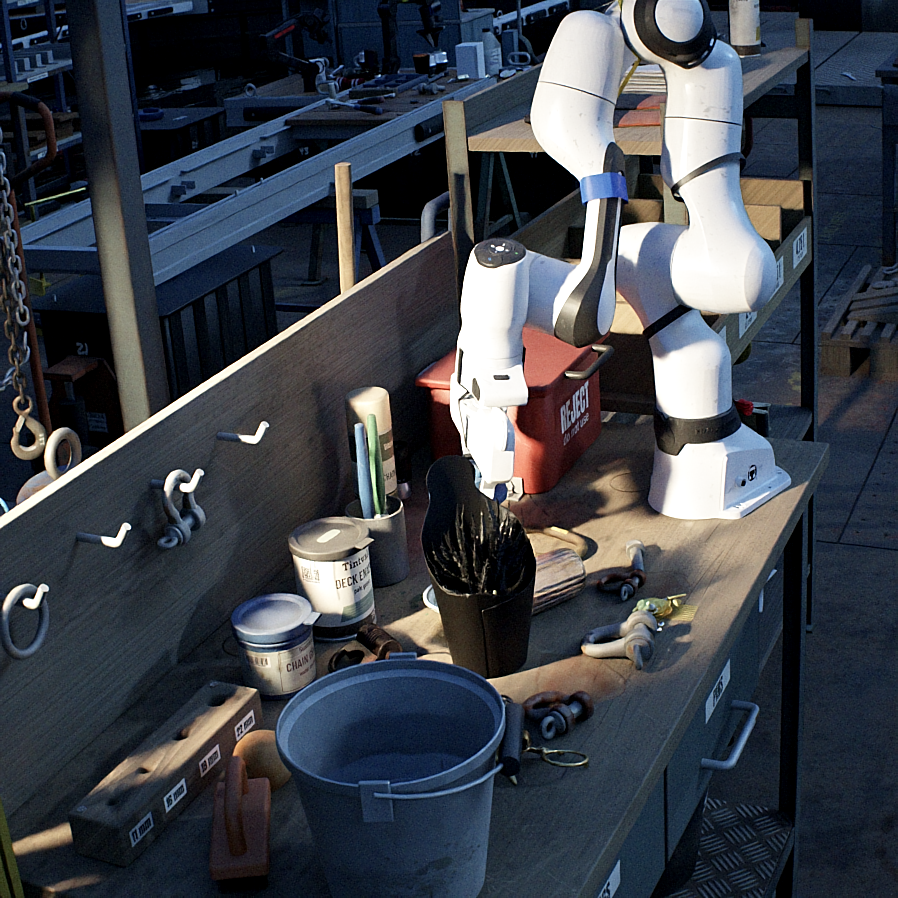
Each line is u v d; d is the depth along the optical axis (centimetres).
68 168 850.4
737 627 193.9
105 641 178.8
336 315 222.8
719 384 214.5
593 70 200.4
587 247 201.9
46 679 169.1
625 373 260.0
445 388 230.0
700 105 204.6
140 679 185.8
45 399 448.9
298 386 214.8
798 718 253.2
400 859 138.4
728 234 204.9
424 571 211.7
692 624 192.0
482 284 196.9
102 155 223.1
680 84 205.6
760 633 330.4
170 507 182.0
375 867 139.1
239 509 203.5
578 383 238.6
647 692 178.4
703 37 198.3
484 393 197.8
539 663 186.7
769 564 207.5
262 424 193.3
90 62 218.1
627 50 204.5
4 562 161.1
